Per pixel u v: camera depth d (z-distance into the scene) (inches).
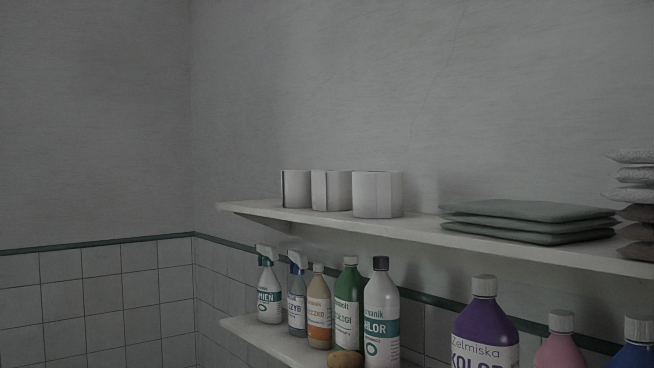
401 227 39.16
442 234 35.45
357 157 56.81
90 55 84.44
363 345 50.87
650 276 24.80
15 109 78.75
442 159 47.13
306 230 64.91
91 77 84.65
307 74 63.74
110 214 87.06
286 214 51.54
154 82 90.36
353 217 46.11
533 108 39.56
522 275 40.61
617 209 34.85
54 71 81.57
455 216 36.48
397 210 45.34
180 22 92.50
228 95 81.49
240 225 80.28
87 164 84.80
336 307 52.09
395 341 46.81
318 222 47.17
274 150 70.95
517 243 31.17
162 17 90.70
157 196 91.34
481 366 37.13
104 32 85.50
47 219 81.76
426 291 49.49
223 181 84.42
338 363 47.56
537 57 39.06
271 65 70.53
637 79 33.39
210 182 88.60
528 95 39.85
